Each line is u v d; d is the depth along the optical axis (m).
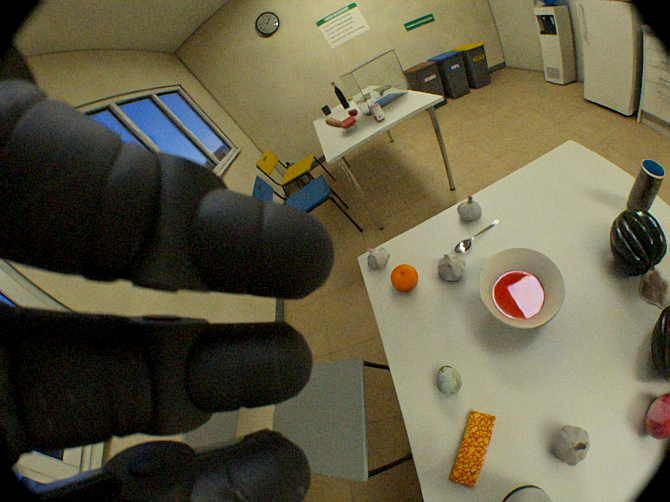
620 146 0.711
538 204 0.378
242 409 0.925
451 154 1.734
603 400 0.135
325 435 0.574
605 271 0.223
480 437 0.218
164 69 1.471
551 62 1.268
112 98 0.860
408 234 0.553
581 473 0.094
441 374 0.296
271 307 1.606
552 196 0.362
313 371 0.751
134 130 1.032
